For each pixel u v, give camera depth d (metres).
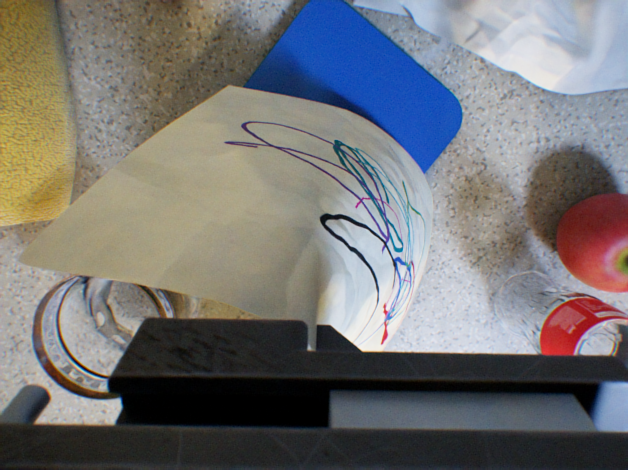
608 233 0.290
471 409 0.071
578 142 0.344
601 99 0.340
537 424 0.069
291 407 0.080
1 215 0.302
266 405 0.080
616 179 0.348
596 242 0.294
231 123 0.224
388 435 0.063
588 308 0.262
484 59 0.334
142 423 0.077
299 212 0.152
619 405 0.076
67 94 0.322
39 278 0.350
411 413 0.070
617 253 0.291
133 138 0.337
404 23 0.330
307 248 0.137
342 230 0.164
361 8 0.328
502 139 0.342
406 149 0.329
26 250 0.119
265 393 0.074
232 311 0.356
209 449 0.060
